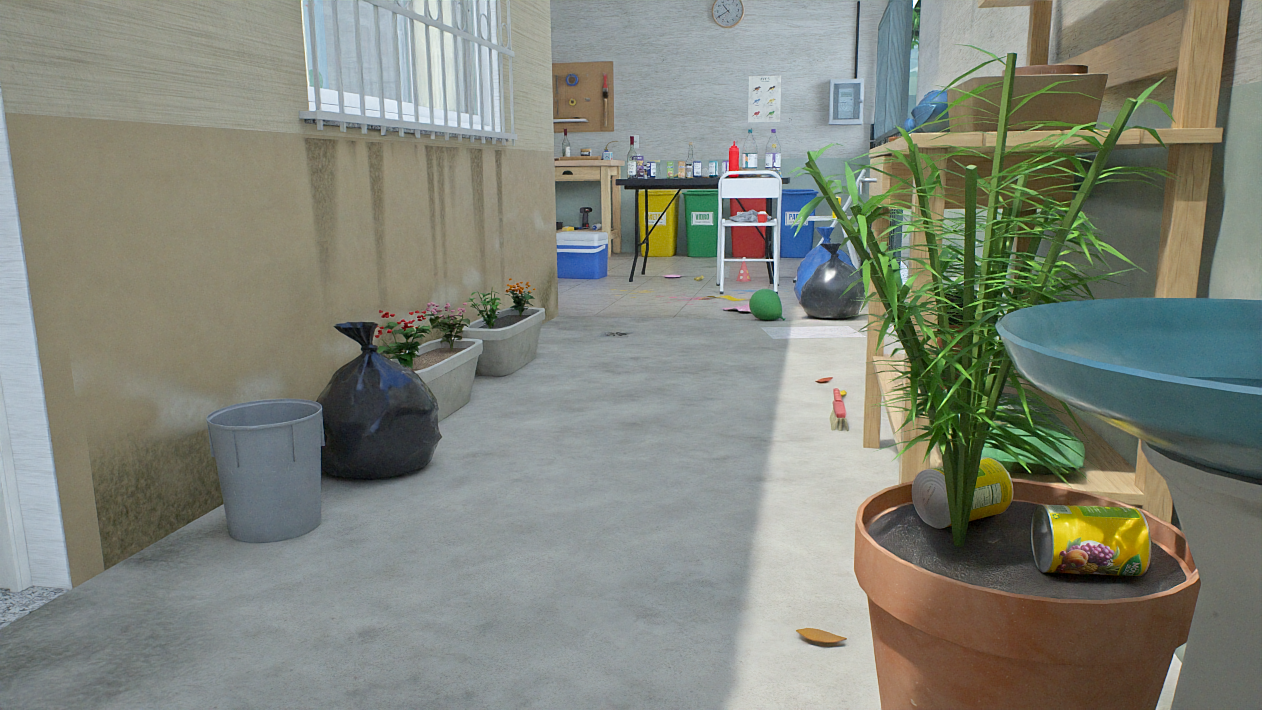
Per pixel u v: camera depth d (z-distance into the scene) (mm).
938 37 4672
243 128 2244
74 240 1742
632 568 1825
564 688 1402
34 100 1644
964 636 946
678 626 1590
